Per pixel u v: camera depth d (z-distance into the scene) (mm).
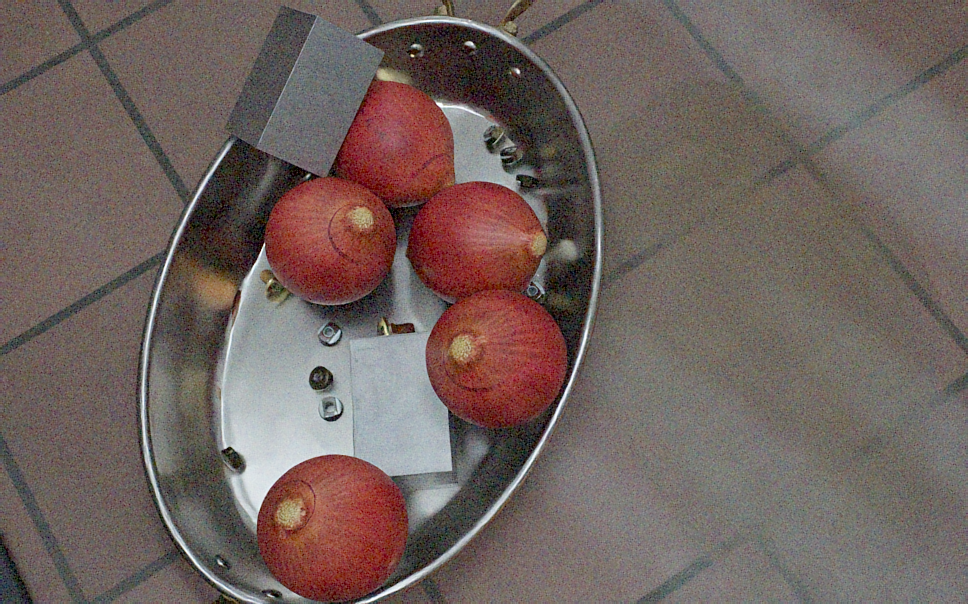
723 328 653
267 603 558
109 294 678
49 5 752
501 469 614
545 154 683
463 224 602
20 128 721
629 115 704
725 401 638
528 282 626
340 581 525
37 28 746
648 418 637
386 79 698
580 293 631
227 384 653
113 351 666
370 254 603
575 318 627
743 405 637
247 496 630
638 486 624
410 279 670
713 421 635
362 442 592
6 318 676
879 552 606
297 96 607
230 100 721
